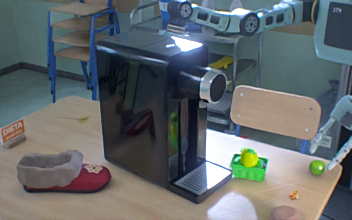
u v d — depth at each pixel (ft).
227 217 4.140
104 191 4.528
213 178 4.552
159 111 4.177
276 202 4.342
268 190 4.521
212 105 10.378
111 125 4.723
